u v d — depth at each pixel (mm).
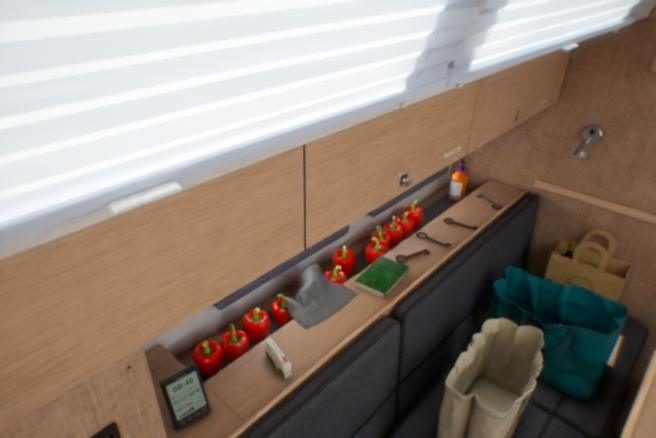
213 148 483
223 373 1223
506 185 2201
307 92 531
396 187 1158
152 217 660
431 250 1726
